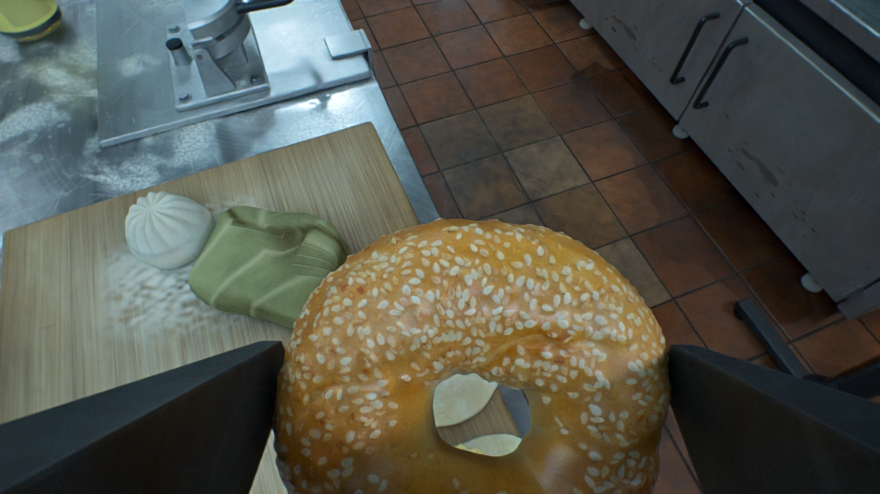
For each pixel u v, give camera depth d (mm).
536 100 1628
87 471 54
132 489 62
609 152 1506
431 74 1698
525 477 99
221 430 84
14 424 61
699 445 93
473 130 1558
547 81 1675
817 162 1062
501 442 273
